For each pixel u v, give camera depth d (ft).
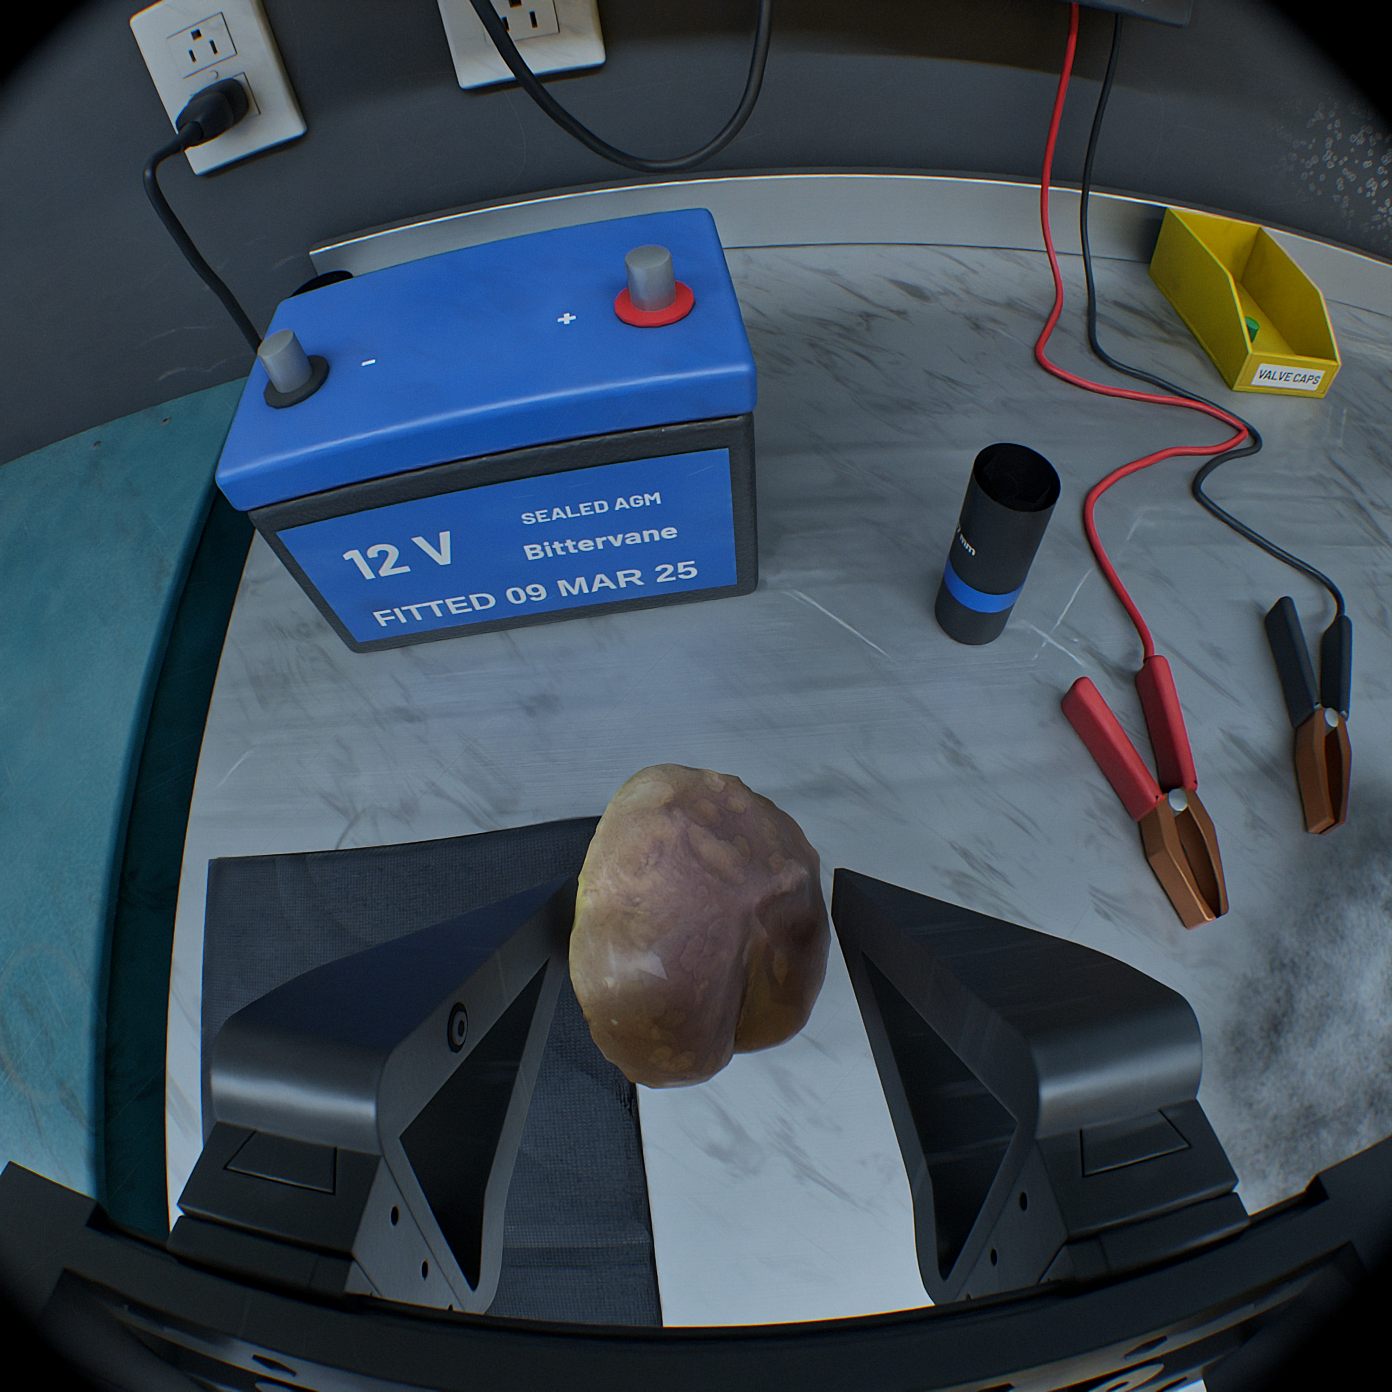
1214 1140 0.186
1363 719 0.782
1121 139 1.028
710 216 0.759
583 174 1.172
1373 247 1.061
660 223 0.753
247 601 1.018
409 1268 0.212
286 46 0.853
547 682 0.914
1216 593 0.886
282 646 0.976
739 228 1.233
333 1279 0.167
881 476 1.006
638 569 0.863
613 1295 0.605
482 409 0.644
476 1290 0.271
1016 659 0.873
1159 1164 0.184
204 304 1.292
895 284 1.196
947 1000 0.285
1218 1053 0.642
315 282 0.976
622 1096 0.700
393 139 1.061
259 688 0.951
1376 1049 0.595
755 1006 0.434
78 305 1.202
